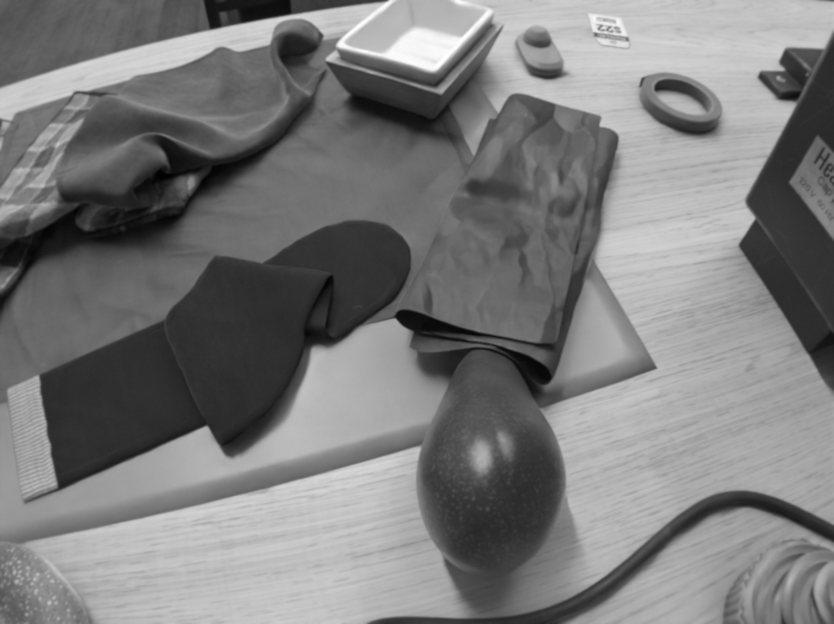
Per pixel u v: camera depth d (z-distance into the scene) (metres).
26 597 0.199
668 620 0.226
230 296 0.309
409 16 0.451
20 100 0.456
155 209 0.348
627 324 0.318
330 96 0.436
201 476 0.264
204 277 0.317
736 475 0.266
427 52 0.429
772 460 0.269
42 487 0.252
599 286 0.333
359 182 0.379
